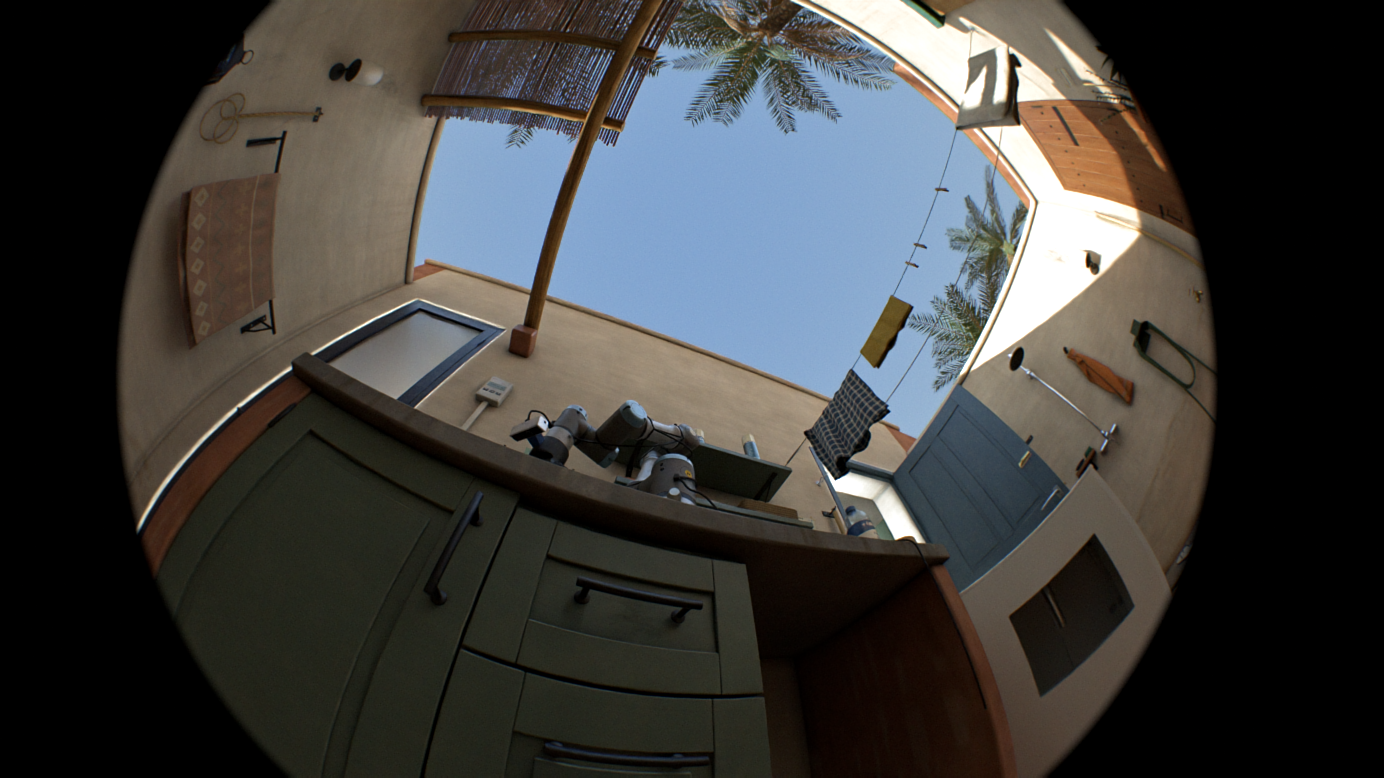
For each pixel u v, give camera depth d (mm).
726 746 190
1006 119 499
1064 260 1142
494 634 232
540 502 409
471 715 151
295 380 320
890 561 491
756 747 190
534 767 131
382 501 287
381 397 379
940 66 920
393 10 451
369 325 1350
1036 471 966
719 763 171
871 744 334
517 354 1675
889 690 409
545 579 315
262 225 495
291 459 243
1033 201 1354
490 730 147
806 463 1798
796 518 1082
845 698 496
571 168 1330
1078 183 705
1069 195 889
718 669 273
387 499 293
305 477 239
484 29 950
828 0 894
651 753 176
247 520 140
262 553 133
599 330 2355
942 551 529
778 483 1334
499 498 374
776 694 631
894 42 978
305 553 176
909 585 536
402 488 320
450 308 1831
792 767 413
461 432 404
